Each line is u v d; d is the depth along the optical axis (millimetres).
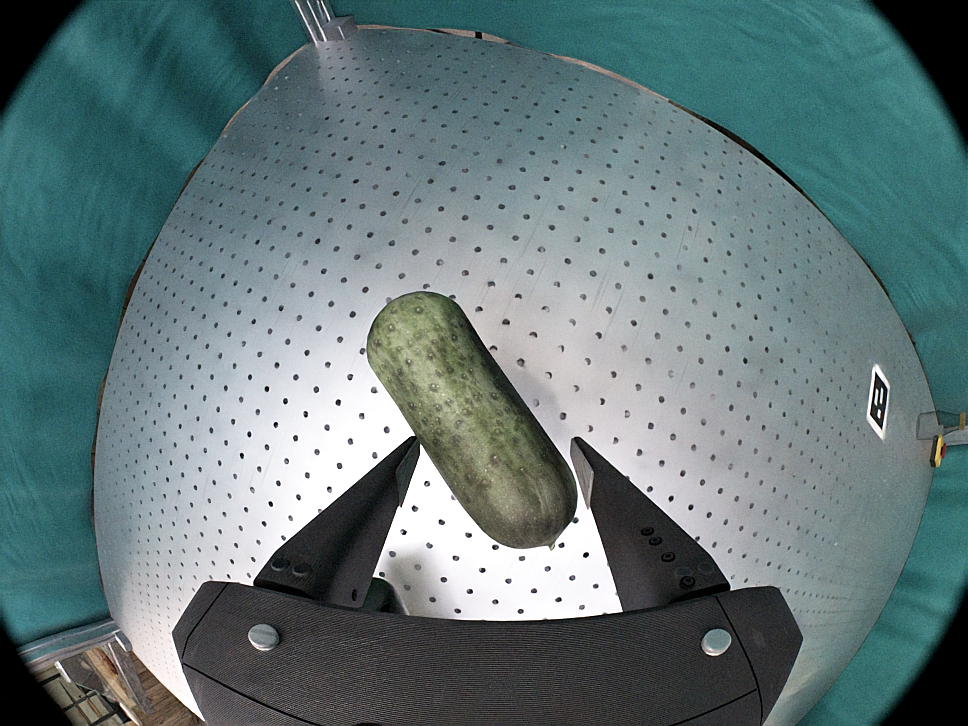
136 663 483
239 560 302
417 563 295
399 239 329
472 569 292
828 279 300
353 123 352
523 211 326
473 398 160
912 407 259
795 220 311
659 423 298
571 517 158
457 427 158
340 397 315
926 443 236
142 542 309
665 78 307
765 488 282
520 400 176
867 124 104
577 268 317
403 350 166
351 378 327
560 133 335
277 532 304
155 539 309
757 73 208
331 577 74
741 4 114
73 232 196
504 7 298
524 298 316
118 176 231
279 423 316
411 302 172
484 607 287
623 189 324
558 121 337
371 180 339
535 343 311
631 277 314
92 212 217
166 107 240
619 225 320
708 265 311
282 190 346
